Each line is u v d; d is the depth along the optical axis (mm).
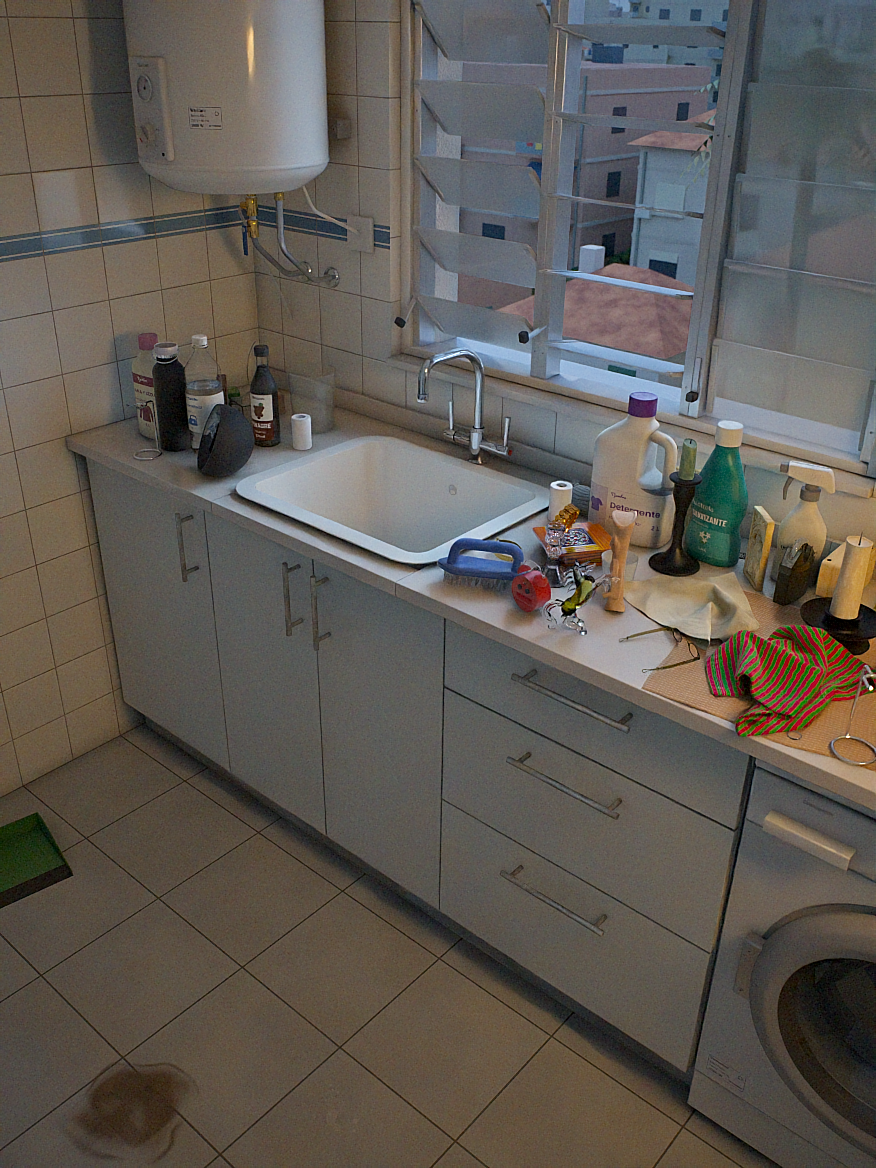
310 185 2524
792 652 1644
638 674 1616
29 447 2433
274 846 2547
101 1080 1970
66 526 2579
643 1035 1921
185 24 2006
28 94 2166
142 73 2087
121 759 2836
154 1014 2106
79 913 2342
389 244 2422
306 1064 2011
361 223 2439
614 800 1756
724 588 1866
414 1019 2108
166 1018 2098
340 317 2616
